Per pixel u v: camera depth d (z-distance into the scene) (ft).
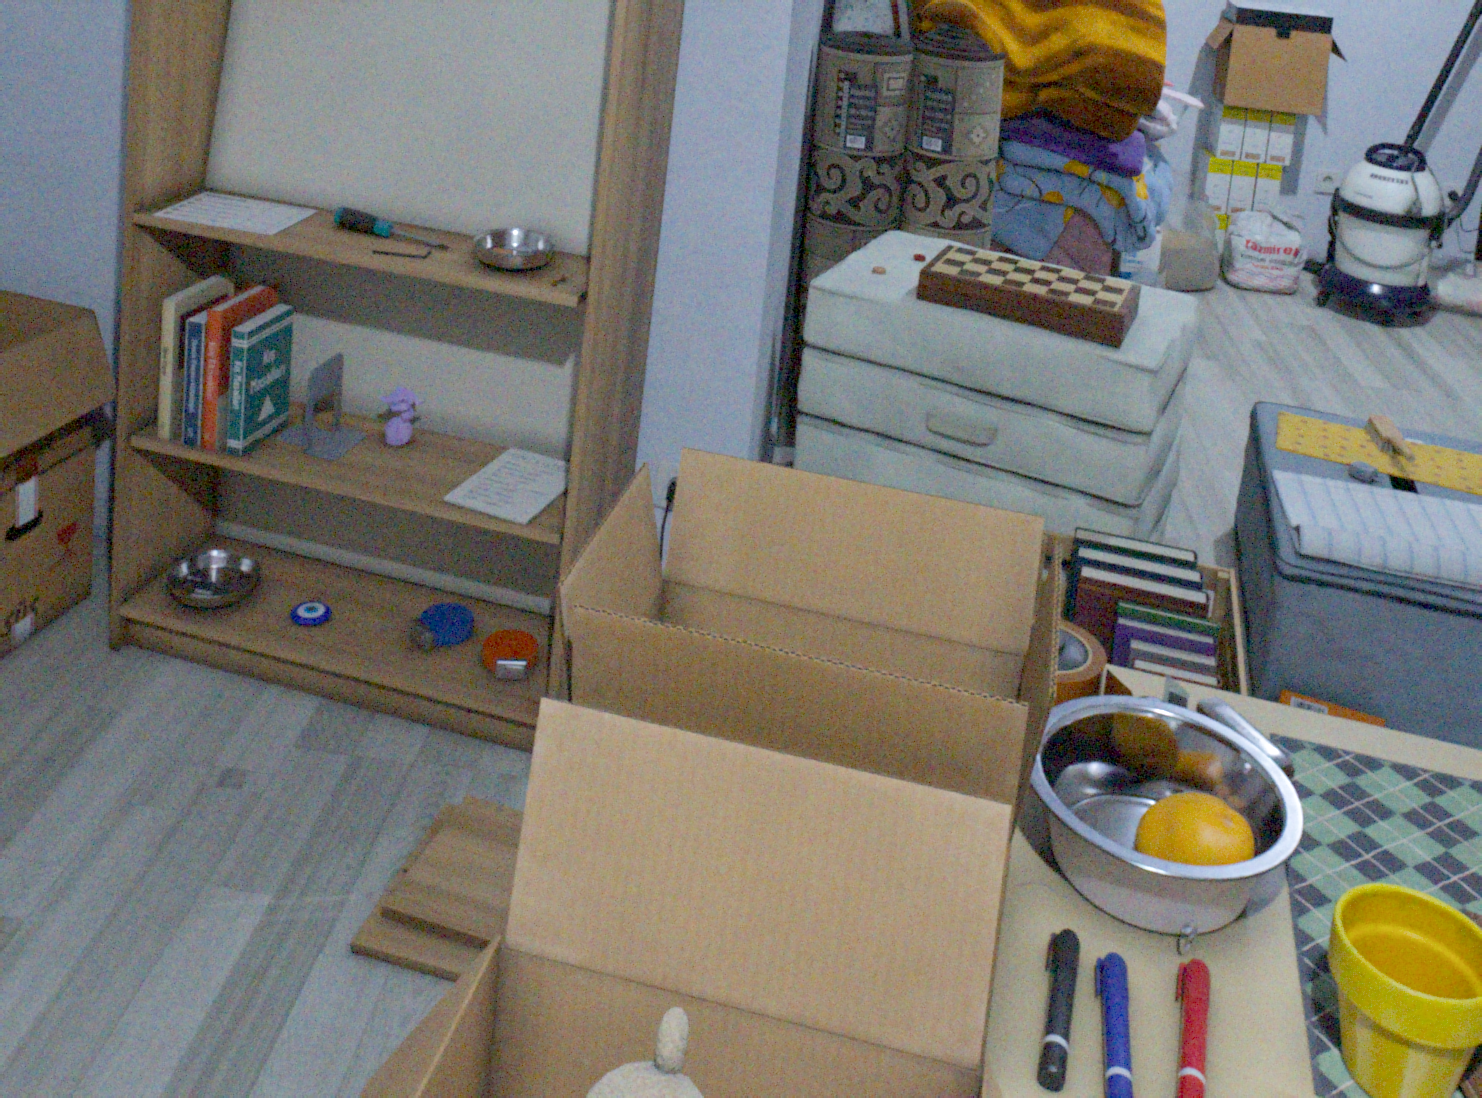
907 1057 2.777
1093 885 3.551
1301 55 16.656
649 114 7.498
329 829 6.909
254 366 7.842
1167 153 17.761
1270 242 16.461
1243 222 16.502
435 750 7.534
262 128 8.245
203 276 8.423
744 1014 2.835
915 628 3.682
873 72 11.158
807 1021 2.811
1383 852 3.866
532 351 8.199
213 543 8.764
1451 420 13.313
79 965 6.013
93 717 7.527
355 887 6.572
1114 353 8.937
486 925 6.294
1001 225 12.951
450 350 8.329
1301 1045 3.222
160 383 7.902
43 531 8.116
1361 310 16.242
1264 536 9.209
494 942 2.912
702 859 2.872
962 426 9.210
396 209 8.026
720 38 7.842
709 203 7.961
